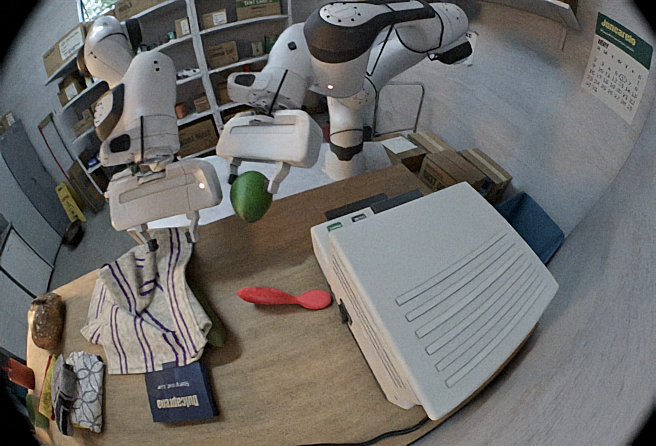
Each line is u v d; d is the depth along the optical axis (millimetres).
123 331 216
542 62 528
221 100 1851
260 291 261
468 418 168
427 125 1504
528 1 313
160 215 247
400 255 170
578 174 585
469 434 132
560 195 717
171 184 248
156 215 244
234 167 338
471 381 102
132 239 1395
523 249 168
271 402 207
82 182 1299
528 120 761
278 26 1747
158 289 295
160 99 210
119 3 518
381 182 475
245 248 362
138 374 194
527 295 137
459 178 832
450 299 143
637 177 161
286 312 291
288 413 199
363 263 166
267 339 264
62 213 1395
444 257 167
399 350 122
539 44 485
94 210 1588
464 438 130
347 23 191
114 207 217
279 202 436
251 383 222
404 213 200
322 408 205
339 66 254
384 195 366
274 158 284
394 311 140
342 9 187
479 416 156
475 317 131
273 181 293
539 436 58
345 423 192
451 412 187
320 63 258
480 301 140
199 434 159
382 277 158
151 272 293
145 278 282
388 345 129
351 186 466
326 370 239
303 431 184
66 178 1388
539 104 661
